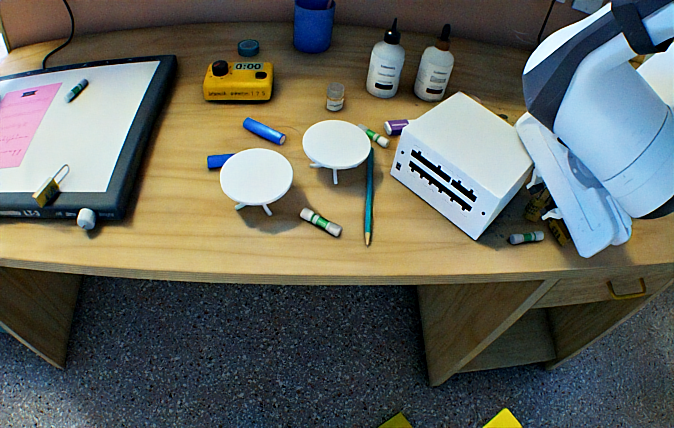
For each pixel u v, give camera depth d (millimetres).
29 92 596
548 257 538
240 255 494
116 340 1117
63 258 458
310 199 555
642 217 281
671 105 251
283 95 678
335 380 1139
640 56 2493
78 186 485
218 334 1181
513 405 1122
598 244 435
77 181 490
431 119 541
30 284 888
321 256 506
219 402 1059
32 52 740
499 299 776
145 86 616
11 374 965
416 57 796
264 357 1157
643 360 1221
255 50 739
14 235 464
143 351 1112
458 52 834
